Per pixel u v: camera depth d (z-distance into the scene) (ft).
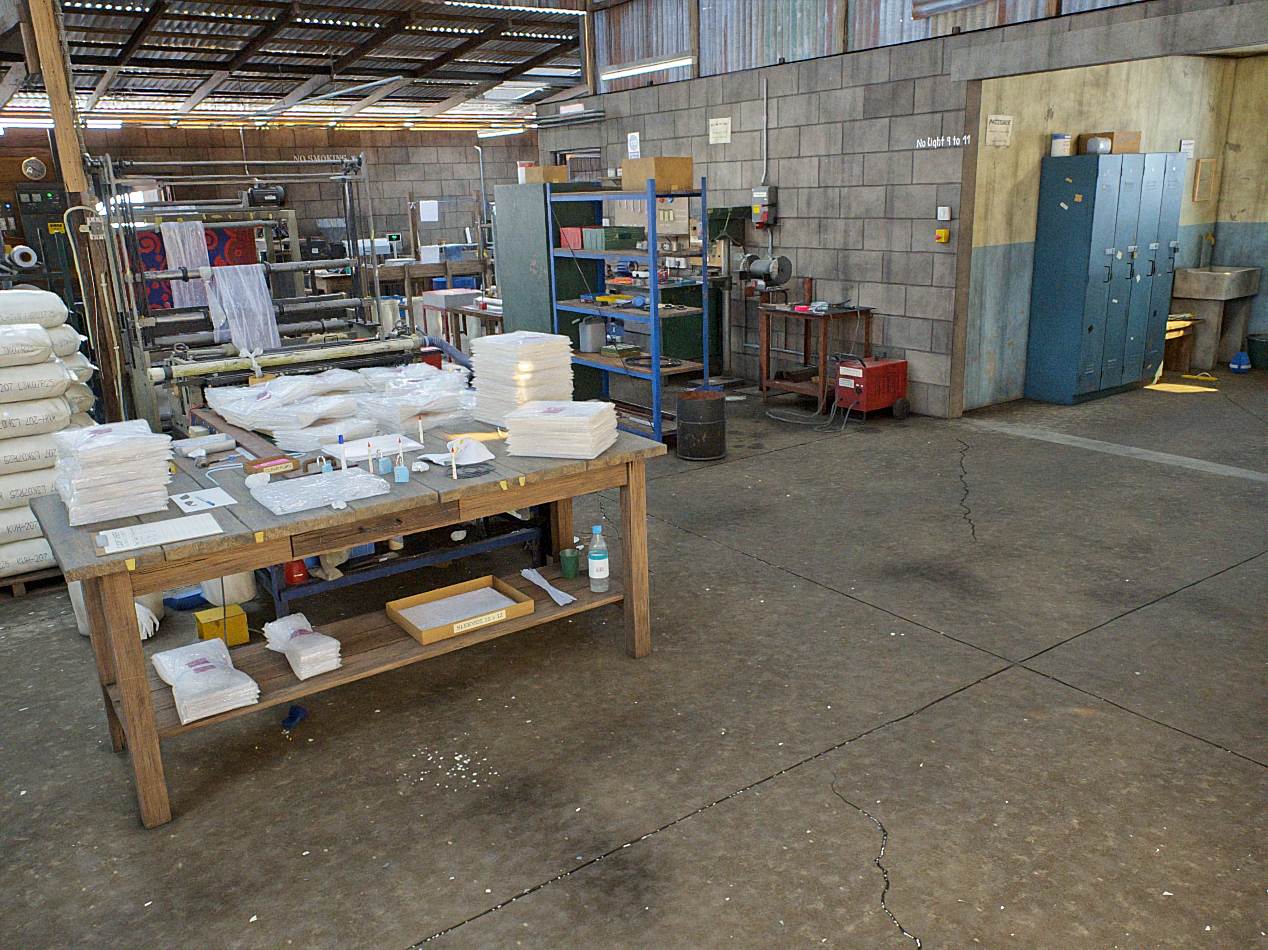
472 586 12.783
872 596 14.248
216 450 12.960
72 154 16.230
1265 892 8.275
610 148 33.587
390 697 11.875
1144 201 25.074
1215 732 10.587
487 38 33.579
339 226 45.664
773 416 25.160
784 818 9.376
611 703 11.552
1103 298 24.940
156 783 9.528
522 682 12.116
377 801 9.862
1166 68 27.014
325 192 46.928
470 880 8.691
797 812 9.458
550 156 36.719
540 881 8.645
